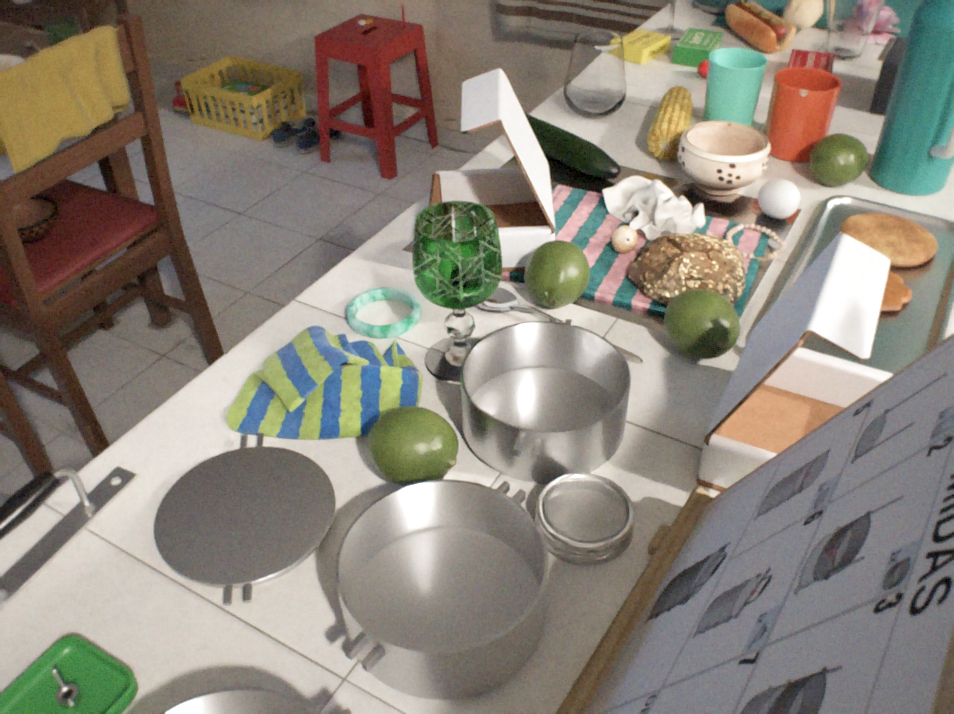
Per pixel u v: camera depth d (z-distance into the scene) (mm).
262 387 764
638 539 632
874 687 279
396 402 714
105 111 1619
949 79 924
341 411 722
